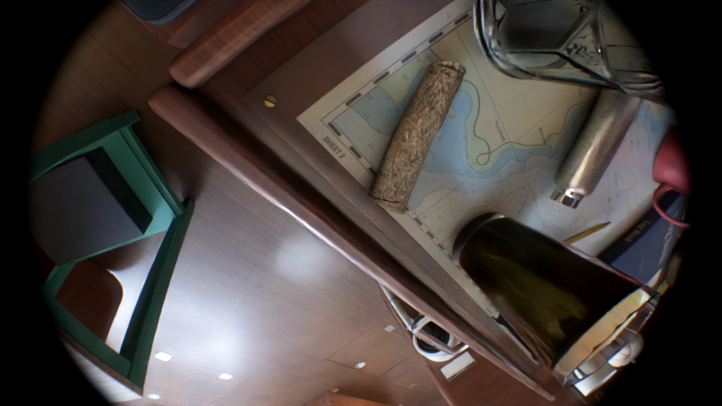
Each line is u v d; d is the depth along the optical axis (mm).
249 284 1184
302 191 141
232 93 129
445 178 191
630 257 325
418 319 279
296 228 1126
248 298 1217
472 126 178
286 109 140
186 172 897
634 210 312
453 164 188
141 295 517
